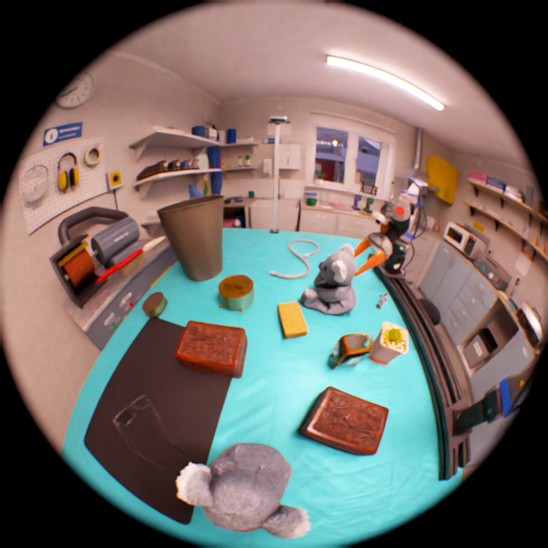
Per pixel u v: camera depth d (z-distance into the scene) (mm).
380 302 480
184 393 258
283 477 109
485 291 605
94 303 358
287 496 88
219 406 248
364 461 131
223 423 221
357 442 142
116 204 612
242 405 259
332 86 812
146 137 521
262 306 502
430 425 136
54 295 251
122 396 196
